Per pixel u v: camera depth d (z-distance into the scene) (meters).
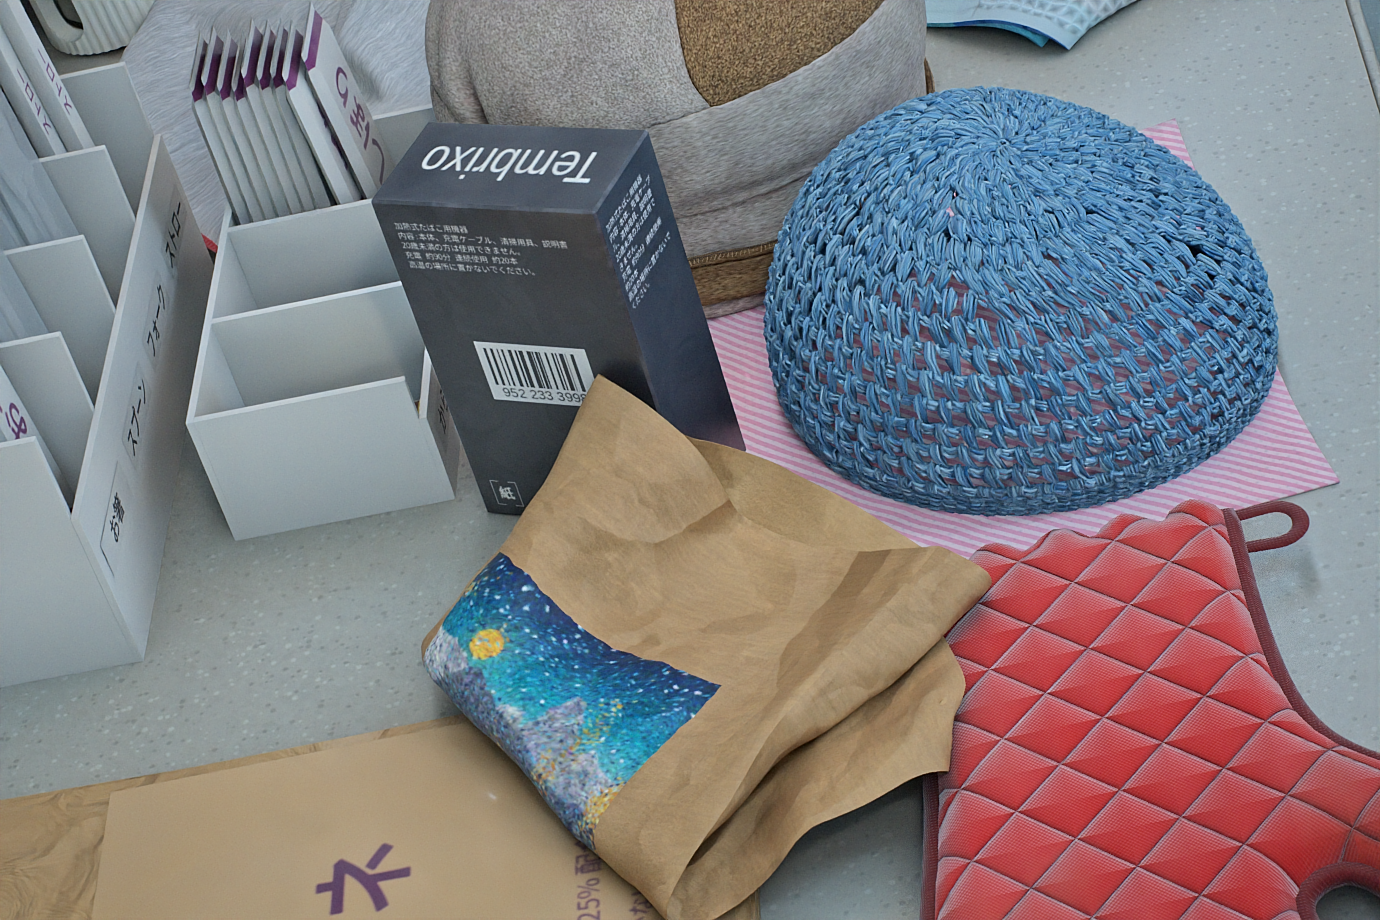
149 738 1.213
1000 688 1.084
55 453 1.267
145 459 1.298
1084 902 1.003
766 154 1.274
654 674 1.125
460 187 1.167
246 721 1.207
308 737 1.192
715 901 1.058
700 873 1.072
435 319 1.204
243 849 1.138
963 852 1.033
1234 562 1.116
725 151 1.268
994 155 1.175
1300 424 1.188
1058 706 1.071
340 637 1.231
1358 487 1.157
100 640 1.243
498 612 1.148
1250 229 1.285
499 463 1.243
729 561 1.173
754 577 1.165
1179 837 1.014
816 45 1.266
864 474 1.206
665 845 1.057
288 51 1.328
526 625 1.145
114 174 1.338
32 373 1.244
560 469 1.176
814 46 1.266
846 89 1.280
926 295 1.162
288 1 1.551
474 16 1.295
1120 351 1.156
